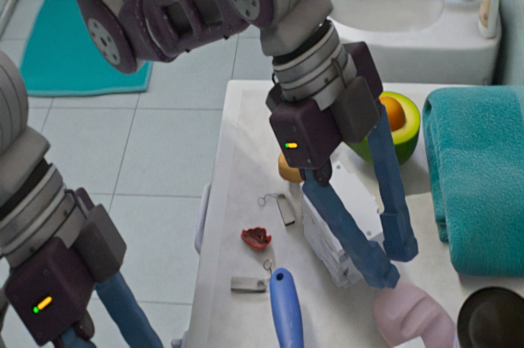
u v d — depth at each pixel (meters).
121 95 2.359
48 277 0.493
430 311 0.739
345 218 0.671
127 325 0.603
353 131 0.632
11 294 0.496
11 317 1.857
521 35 1.685
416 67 1.837
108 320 1.848
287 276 0.768
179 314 1.855
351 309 0.786
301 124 0.622
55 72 2.432
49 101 2.356
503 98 0.888
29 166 0.510
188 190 2.105
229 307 0.791
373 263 0.693
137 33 0.803
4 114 0.496
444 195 0.819
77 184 2.132
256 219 0.864
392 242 0.723
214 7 0.683
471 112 0.873
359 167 0.908
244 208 0.874
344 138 0.646
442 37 1.814
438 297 0.791
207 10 0.695
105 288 0.590
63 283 0.495
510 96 0.891
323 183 0.650
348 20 2.073
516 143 0.852
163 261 1.957
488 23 1.783
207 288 0.808
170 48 0.772
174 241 1.996
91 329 0.518
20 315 0.501
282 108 0.649
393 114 0.868
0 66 0.505
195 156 2.185
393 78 1.876
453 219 0.798
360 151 0.879
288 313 0.739
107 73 2.418
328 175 0.653
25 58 2.479
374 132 0.699
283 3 0.603
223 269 0.822
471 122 0.867
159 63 2.448
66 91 2.365
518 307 0.632
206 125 2.262
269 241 0.830
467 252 0.783
